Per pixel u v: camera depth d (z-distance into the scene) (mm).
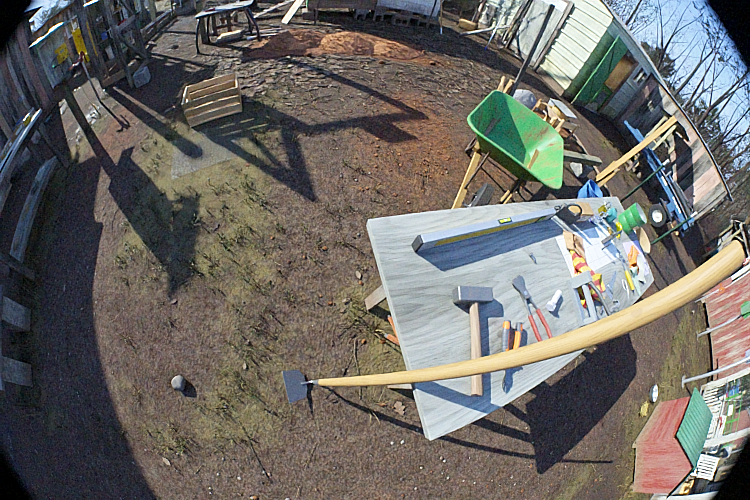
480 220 757
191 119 1652
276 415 1052
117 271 1144
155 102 1827
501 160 1405
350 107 2059
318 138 1827
